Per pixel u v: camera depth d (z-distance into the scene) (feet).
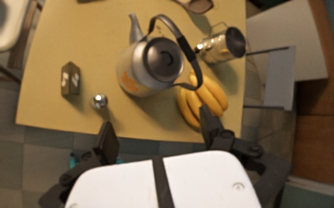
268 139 6.846
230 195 0.245
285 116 7.600
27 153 3.048
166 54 1.247
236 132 2.327
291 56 3.027
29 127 3.095
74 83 1.285
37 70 1.267
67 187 0.369
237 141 0.410
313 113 7.337
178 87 1.903
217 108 1.772
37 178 3.110
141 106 1.704
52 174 3.270
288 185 6.928
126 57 1.335
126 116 1.632
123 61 1.376
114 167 0.342
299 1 4.218
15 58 2.268
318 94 7.224
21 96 1.203
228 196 0.244
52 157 3.295
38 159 3.151
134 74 1.275
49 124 1.310
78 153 3.564
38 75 1.271
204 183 0.271
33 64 1.250
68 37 1.386
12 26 1.140
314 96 7.392
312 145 7.129
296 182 7.068
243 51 1.869
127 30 1.644
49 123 1.310
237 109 2.342
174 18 1.900
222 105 1.853
